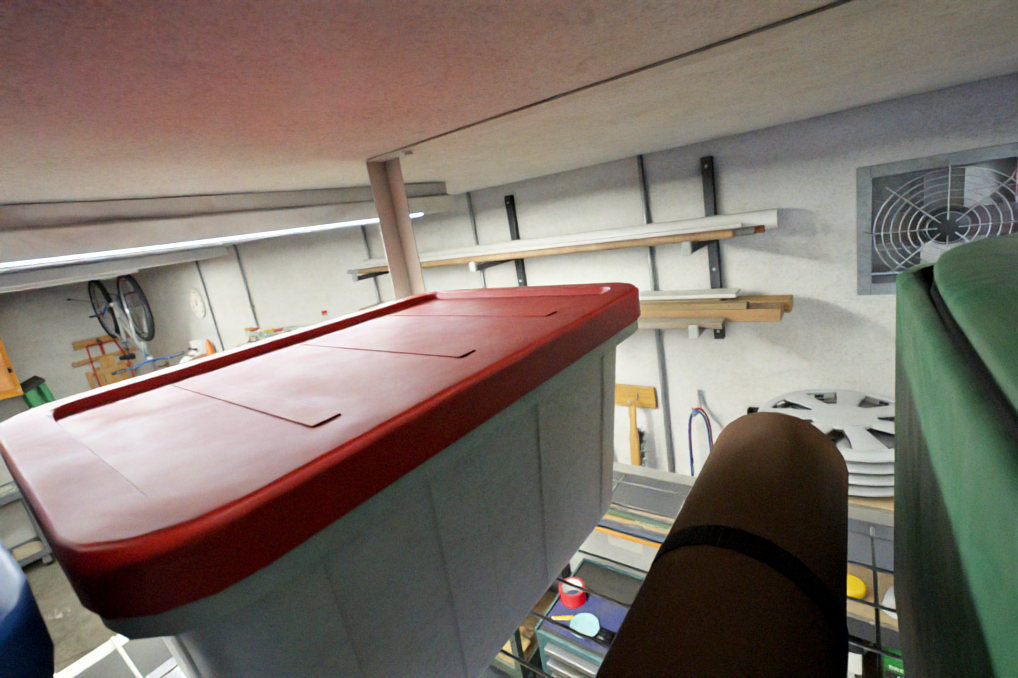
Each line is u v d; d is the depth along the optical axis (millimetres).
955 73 952
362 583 301
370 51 360
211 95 397
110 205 812
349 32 322
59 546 201
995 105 1120
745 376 1619
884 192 1394
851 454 1094
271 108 458
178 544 196
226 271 3757
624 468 717
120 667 531
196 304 4247
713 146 1490
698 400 1739
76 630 3603
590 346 464
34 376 4624
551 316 518
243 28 293
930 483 234
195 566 200
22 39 266
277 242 3180
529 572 470
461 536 374
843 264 1372
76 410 442
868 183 1289
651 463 1929
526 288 686
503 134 812
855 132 1279
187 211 905
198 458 285
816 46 560
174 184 766
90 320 5107
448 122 649
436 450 302
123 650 520
